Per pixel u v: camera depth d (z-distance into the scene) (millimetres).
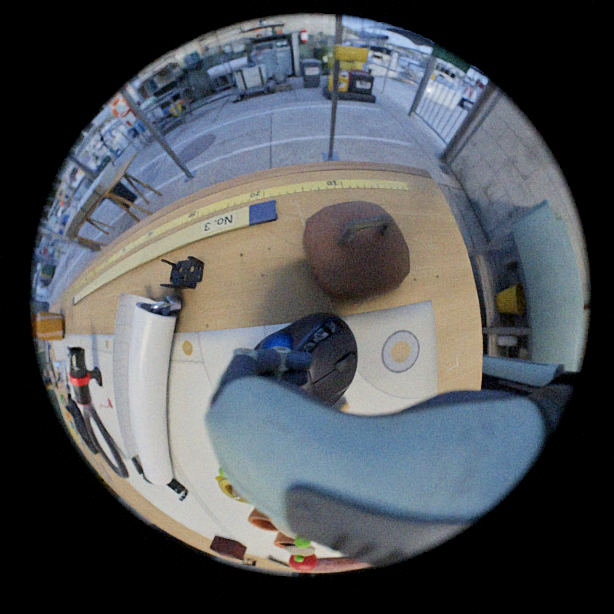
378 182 179
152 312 123
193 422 141
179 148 1340
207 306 163
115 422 132
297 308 159
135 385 98
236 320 160
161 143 665
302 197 178
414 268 162
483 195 862
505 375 246
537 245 288
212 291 165
